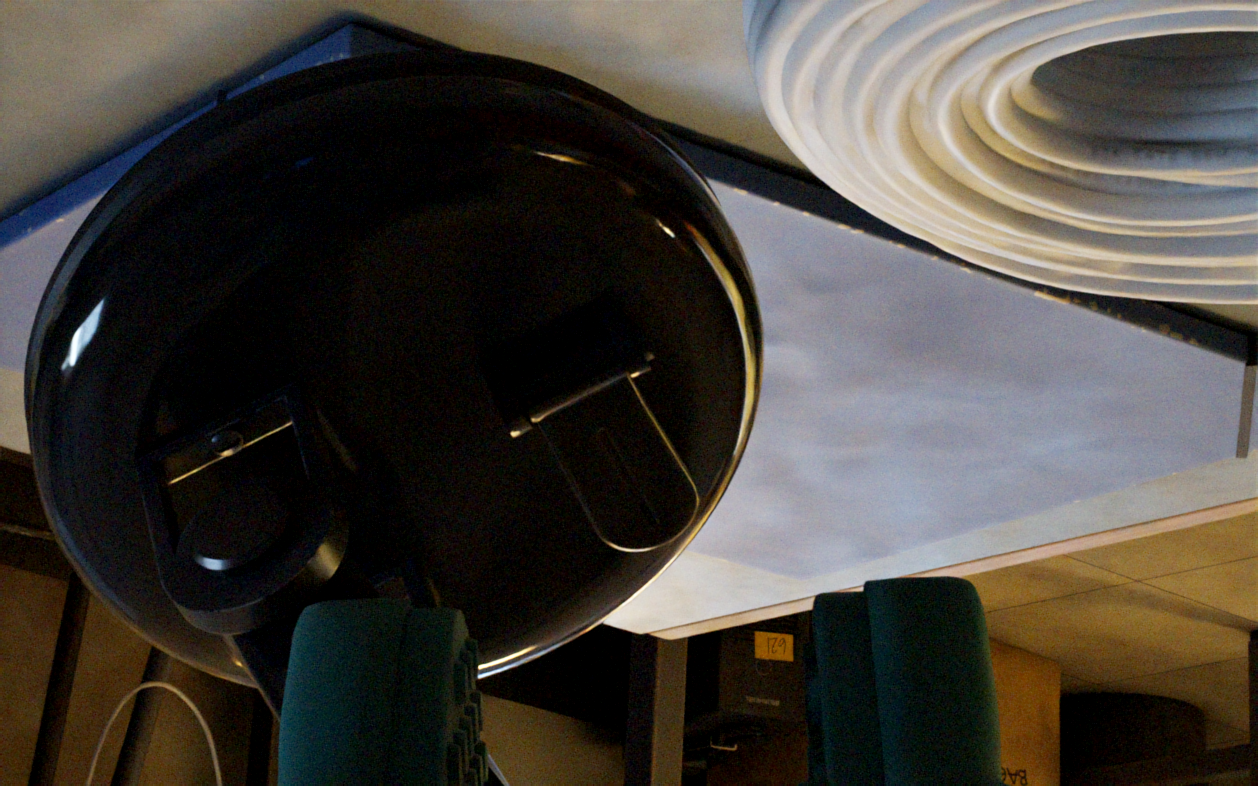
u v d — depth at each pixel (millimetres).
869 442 928
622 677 4141
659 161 275
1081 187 637
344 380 275
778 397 897
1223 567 3725
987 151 620
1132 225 647
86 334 269
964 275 807
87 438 273
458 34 716
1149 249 650
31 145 785
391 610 218
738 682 3786
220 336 269
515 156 268
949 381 878
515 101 269
